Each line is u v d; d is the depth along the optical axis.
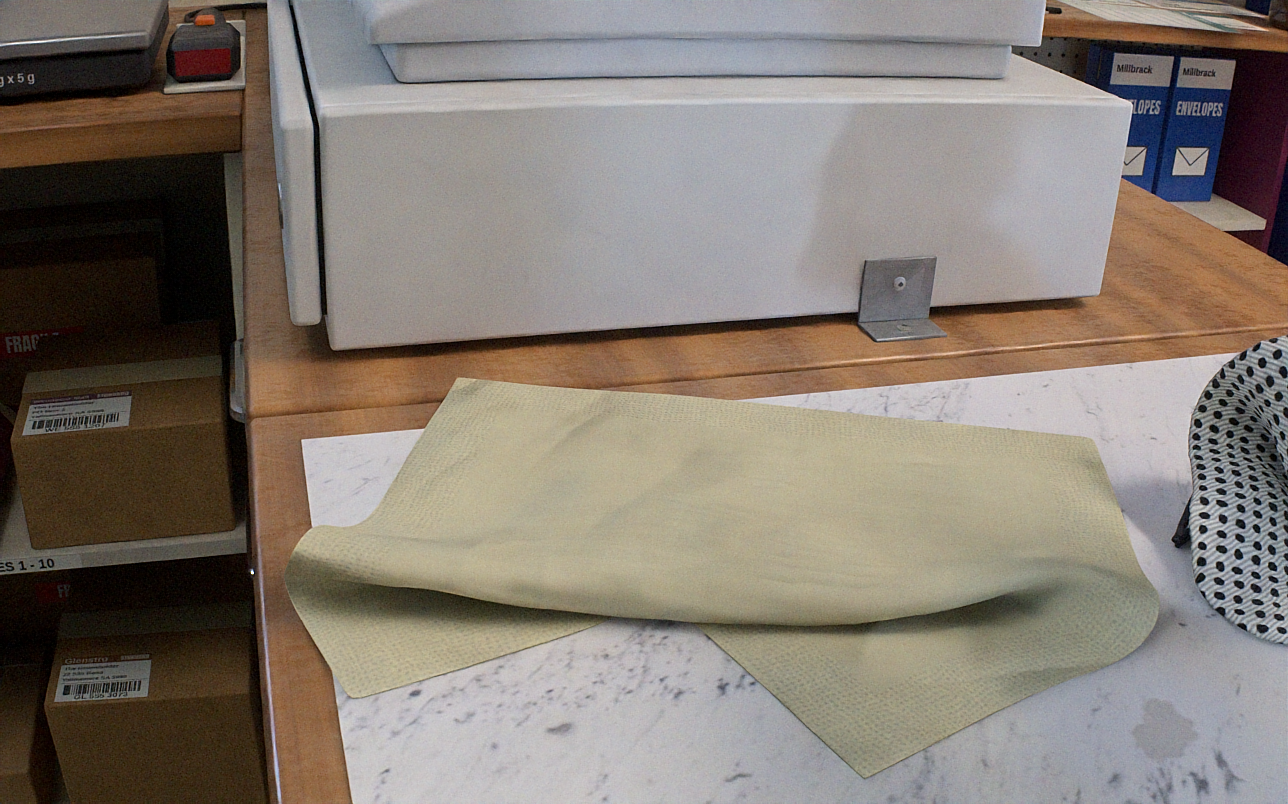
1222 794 0.330
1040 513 0.467
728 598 0.390
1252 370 0.449
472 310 0.567
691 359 0.583
